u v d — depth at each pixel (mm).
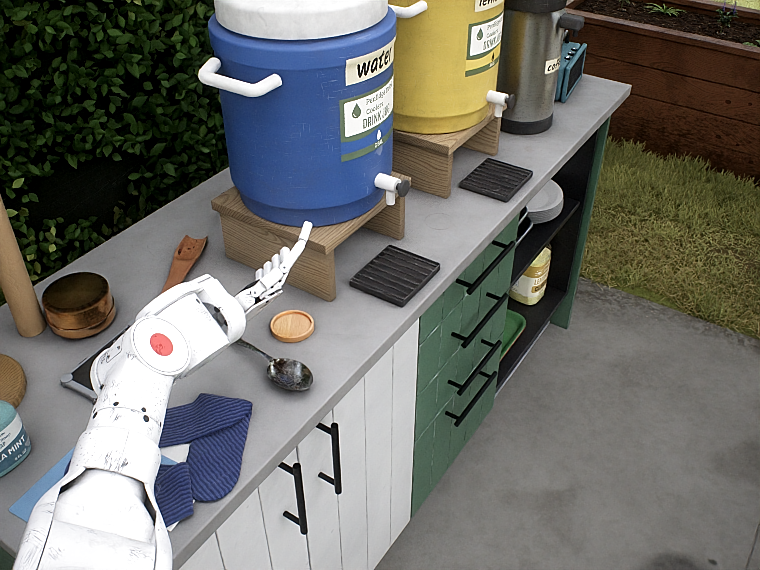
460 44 1357
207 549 1016
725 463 2080
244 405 1051
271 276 987
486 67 1422
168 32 1817
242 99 1092
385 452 1470
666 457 2100
